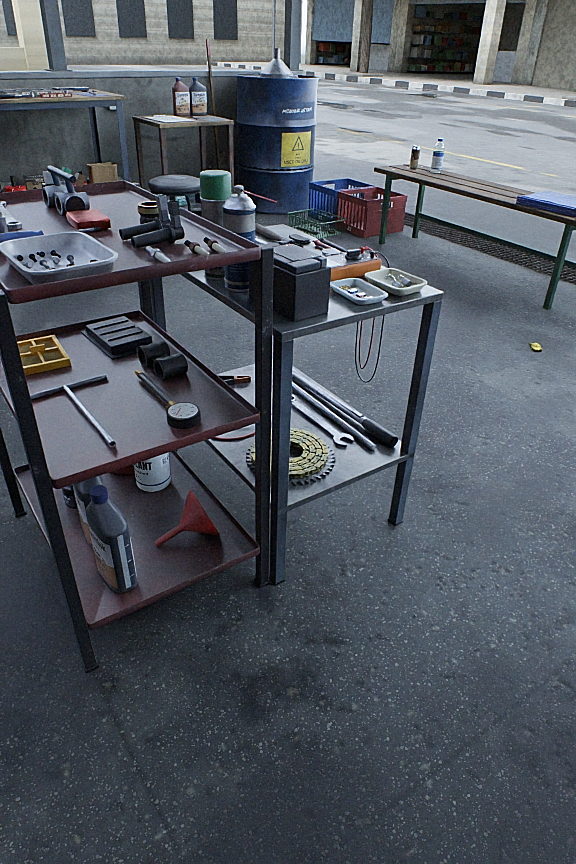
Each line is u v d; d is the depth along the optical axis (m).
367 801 1.035
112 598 1.240
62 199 1.146
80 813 1.002
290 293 1.092
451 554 1.547
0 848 0.952
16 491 1.573
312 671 1.248
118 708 1.164
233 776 1.064
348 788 1.053
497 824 1.008
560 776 1.079
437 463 1.877
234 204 1.143
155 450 1.050
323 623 1.352
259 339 1.078
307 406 1.676
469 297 3.105
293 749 1.109
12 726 1.125
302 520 1.638
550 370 2.440
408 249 3.778
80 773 1.058
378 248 3.773
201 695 1.194
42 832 0.975
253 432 1.549
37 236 0.953
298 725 1.148
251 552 1.343
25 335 1.415
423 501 1.721
